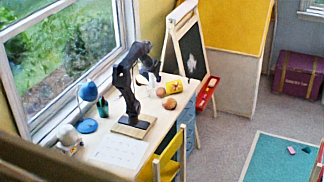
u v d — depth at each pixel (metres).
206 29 3.067
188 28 2.665
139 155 1.916
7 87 1.604
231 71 3.079
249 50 2.913
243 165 2.781
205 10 3.089
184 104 2.297
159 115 2.208
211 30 3.049
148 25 2.871
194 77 2.811
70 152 1.903
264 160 2.808
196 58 2.833
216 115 3.301
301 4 3.342
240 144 2.986
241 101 3.202
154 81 2.428
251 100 3.149
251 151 2.903
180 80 2.381
